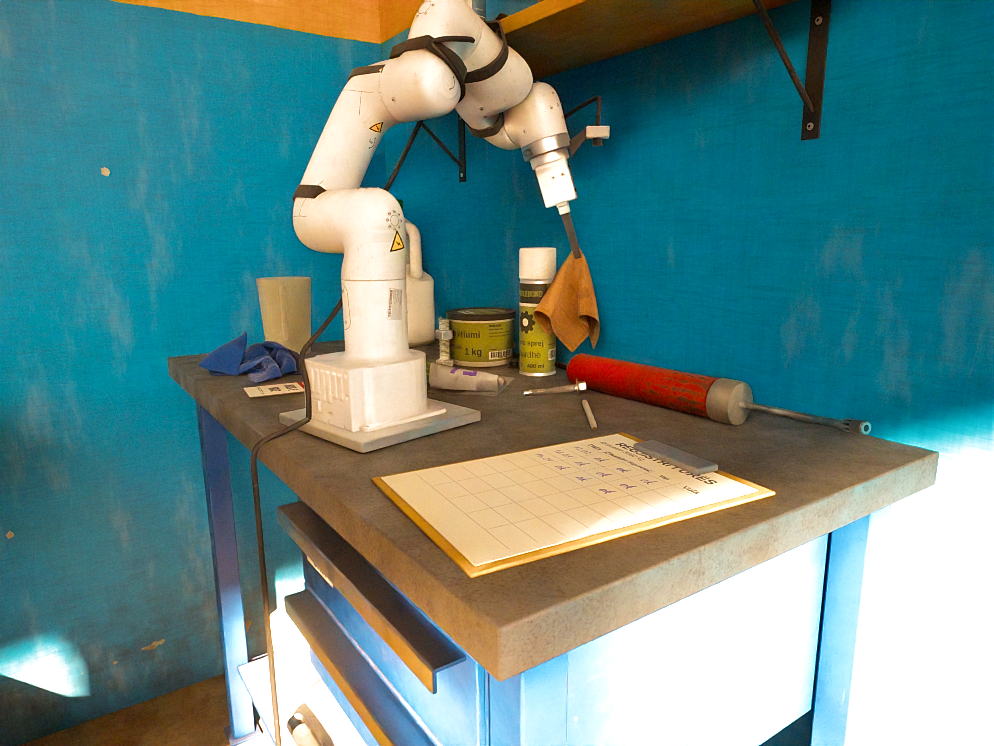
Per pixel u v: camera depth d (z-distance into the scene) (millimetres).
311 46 1644
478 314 1255
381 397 811
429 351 1433
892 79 757
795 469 709
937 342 753
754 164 911
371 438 776
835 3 798
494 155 1394
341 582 692
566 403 989
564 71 1191
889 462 727
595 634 481
